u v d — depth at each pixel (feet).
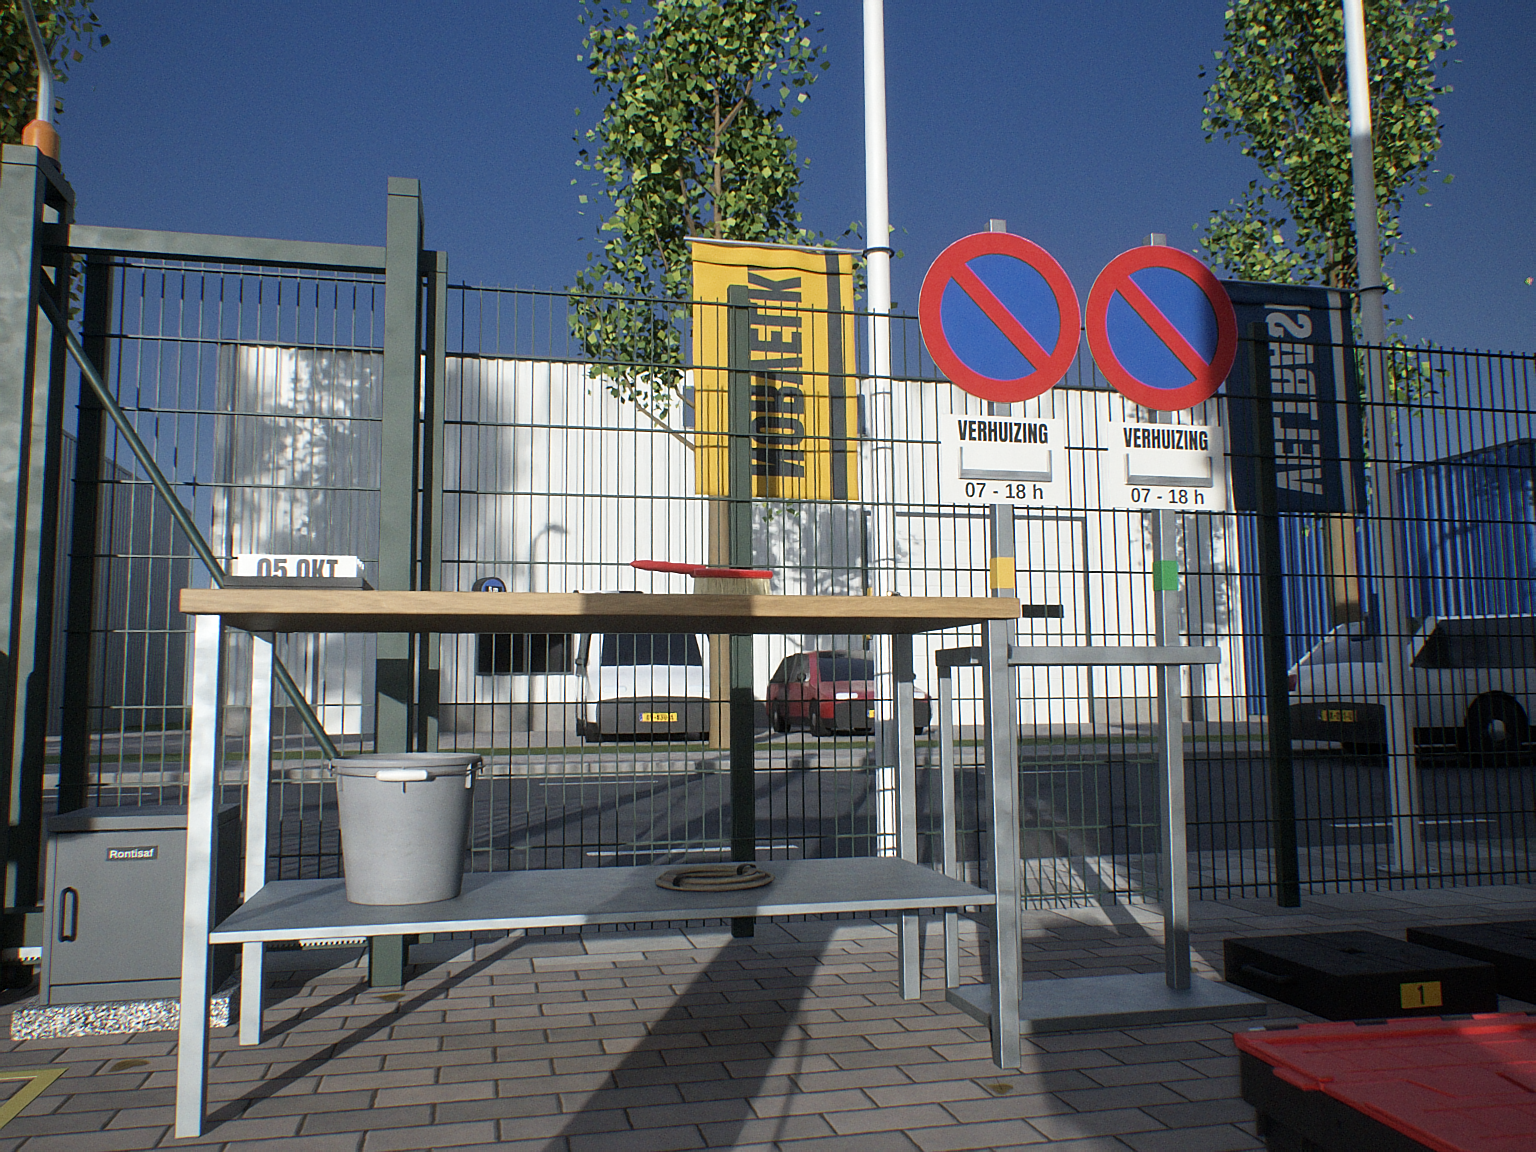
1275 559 12.955
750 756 11.437
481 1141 6.124
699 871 8.096
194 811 6.367
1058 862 16.049
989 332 8.822
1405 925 11.544
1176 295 9.202
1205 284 9.268
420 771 7.047
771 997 8.997
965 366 8.757
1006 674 7.489
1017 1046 7.252
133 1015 8.186
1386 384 15.470
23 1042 7.977
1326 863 15.742
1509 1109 3.742
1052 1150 5.937
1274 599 12.901
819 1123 6.340
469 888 7.705
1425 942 9.588
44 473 9.901
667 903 7.083
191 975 6.281
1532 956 8.696
